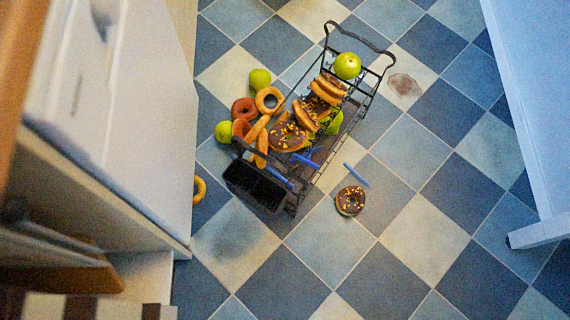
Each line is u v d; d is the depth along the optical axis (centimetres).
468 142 129.9
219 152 126.3
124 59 59.0
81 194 52.4
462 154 128.3
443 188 123.8
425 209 121.1
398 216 120.1
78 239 74.9
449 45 144.2
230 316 108.5
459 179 125.0
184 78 100.4
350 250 115.9
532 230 105.7
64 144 42.7
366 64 140.2
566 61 114.2
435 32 146.2
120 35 58.4
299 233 117.4
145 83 68.8
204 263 113.5
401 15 148.7
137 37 65.0
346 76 106.4
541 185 101.8
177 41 93.4
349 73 105.6
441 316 109.9
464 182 124.7
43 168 43.1
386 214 120.2
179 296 110.0
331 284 112.3
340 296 111.1
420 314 109.9
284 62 139.6
